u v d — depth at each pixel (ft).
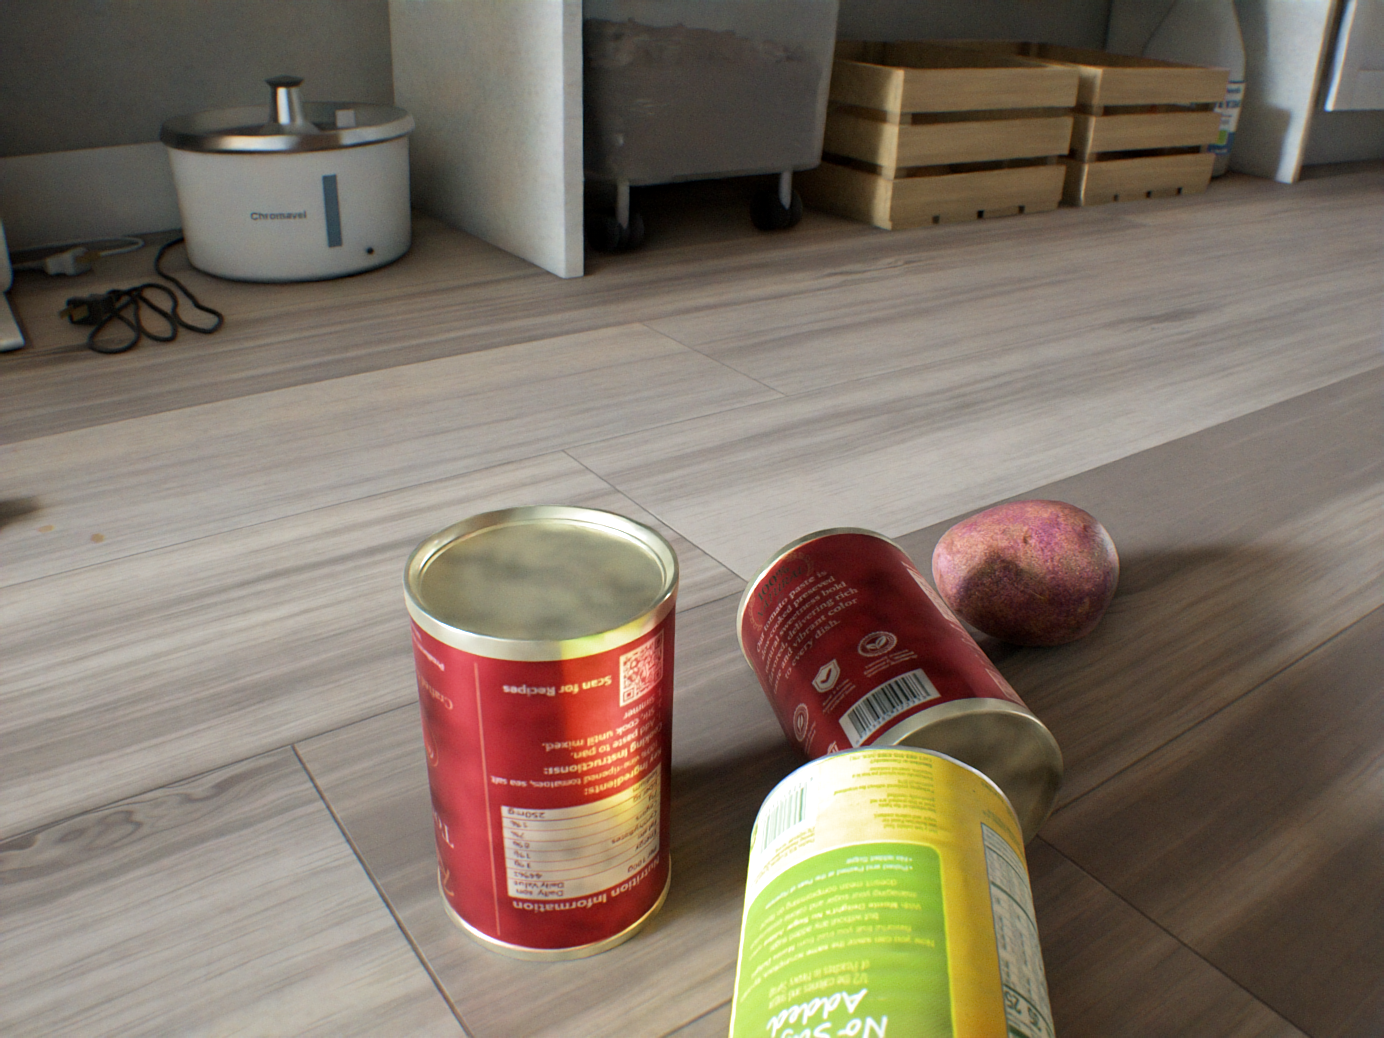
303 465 2.012
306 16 3.584
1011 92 3.887
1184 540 1.873
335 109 3.394
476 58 3.251
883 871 0.845
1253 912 1.130
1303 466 2.174
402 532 1.803
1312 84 5.007
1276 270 3.619
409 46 3.621
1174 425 2.337
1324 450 2.253
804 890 0.858
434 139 3.629
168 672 1.439
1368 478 2.135
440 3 3.360
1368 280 3.580
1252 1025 1.003
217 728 1.343
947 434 2.242
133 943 1.043
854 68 3.735
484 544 1.049
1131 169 4.462
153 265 3.182
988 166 4.123
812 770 0.984
